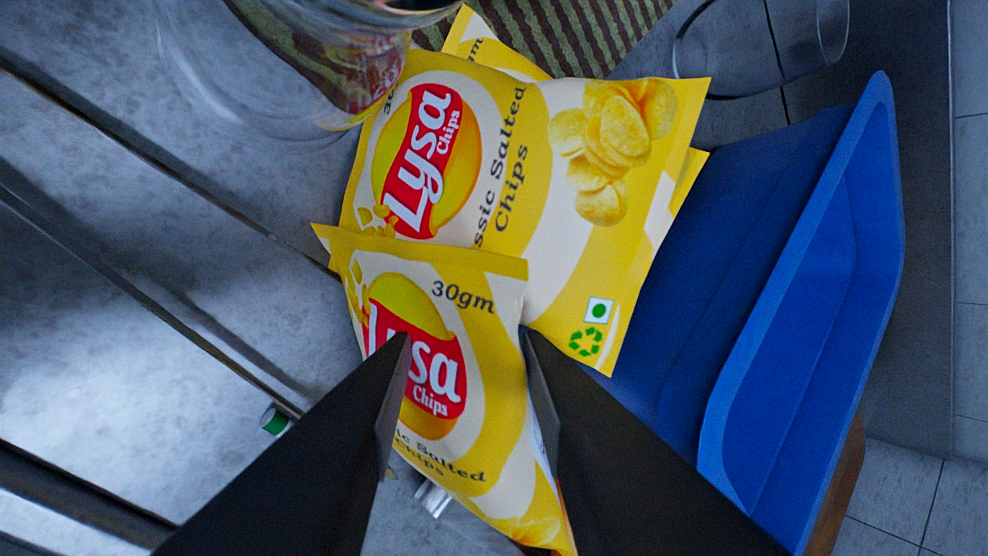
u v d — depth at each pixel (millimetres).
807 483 364
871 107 331
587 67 318
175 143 183
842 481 754
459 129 176
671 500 79
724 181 389
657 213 166
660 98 156
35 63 155
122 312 178
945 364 661
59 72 159
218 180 193
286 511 76
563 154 157
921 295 604
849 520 836
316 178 218
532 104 162
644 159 159
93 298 172
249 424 212
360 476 89
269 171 205
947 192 492
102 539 169
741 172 383
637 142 156
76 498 168
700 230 360
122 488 184
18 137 155
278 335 216
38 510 157
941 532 753
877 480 855
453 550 297
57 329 167
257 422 214
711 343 267
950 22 391
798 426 399
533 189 161
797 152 347
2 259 156
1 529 151
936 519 768
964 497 767
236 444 209
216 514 75
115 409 180
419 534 279
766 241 300
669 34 379
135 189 176
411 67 197
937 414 744
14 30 151
